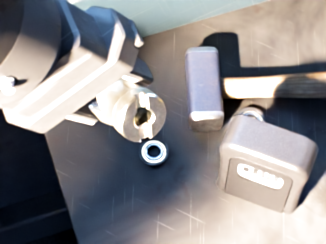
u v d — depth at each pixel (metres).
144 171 0.930
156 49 0.999
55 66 0.559
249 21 1.015
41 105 0.599
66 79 0.583
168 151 0.932
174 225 0.902
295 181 0.822
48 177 1.668
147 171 0.930
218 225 0.901
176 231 0.899
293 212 0.905
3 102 0.550
